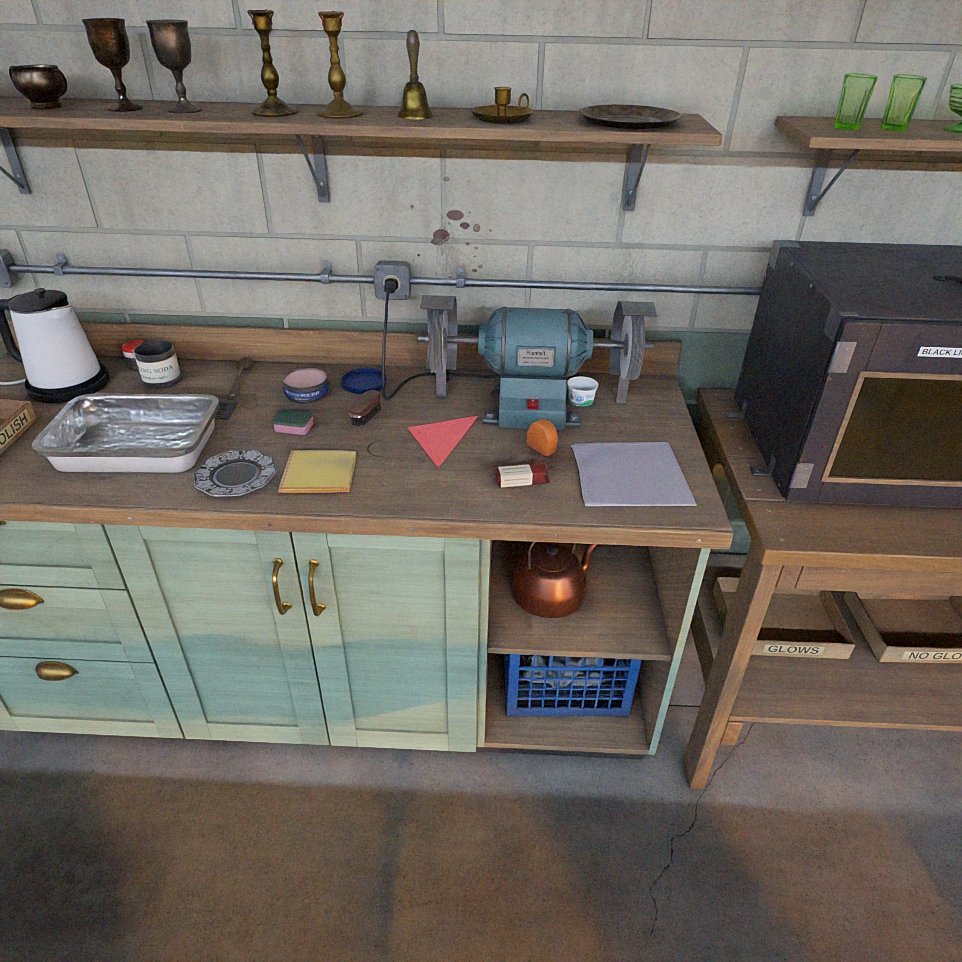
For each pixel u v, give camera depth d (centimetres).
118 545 147.2
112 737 198.4
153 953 155.9
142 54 148.2
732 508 210.7
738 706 173.3
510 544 195.0
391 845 175.6
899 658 183.9
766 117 150.2
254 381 177.6
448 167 158.6
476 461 151.1
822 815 183.6
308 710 177.3
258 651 166.2
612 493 141.8
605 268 170.4
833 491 145.6
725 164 155.9
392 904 164.7
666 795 187.3
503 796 186.3
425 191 161.7
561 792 187.5
